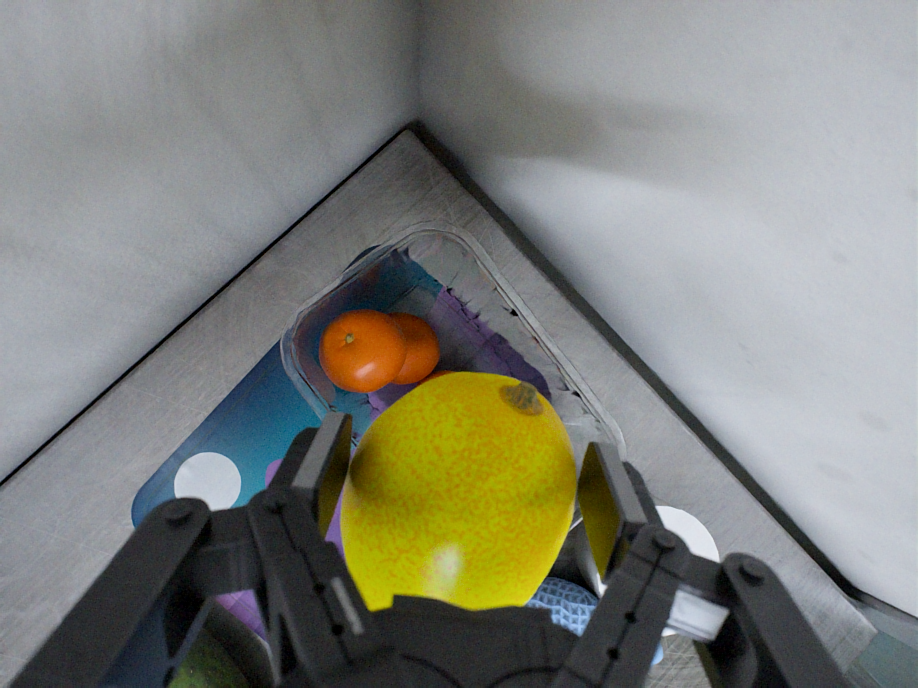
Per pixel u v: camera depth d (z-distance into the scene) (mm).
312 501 125
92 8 157
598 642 89
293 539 107
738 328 280
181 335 373
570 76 233
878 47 132
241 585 115
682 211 243
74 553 360
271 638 106
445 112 366
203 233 307
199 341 374
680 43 176
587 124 250
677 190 234
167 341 373
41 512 359
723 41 163
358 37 269
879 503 303
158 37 182
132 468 366
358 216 390
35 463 360
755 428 358
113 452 365
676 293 304
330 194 402
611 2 186
